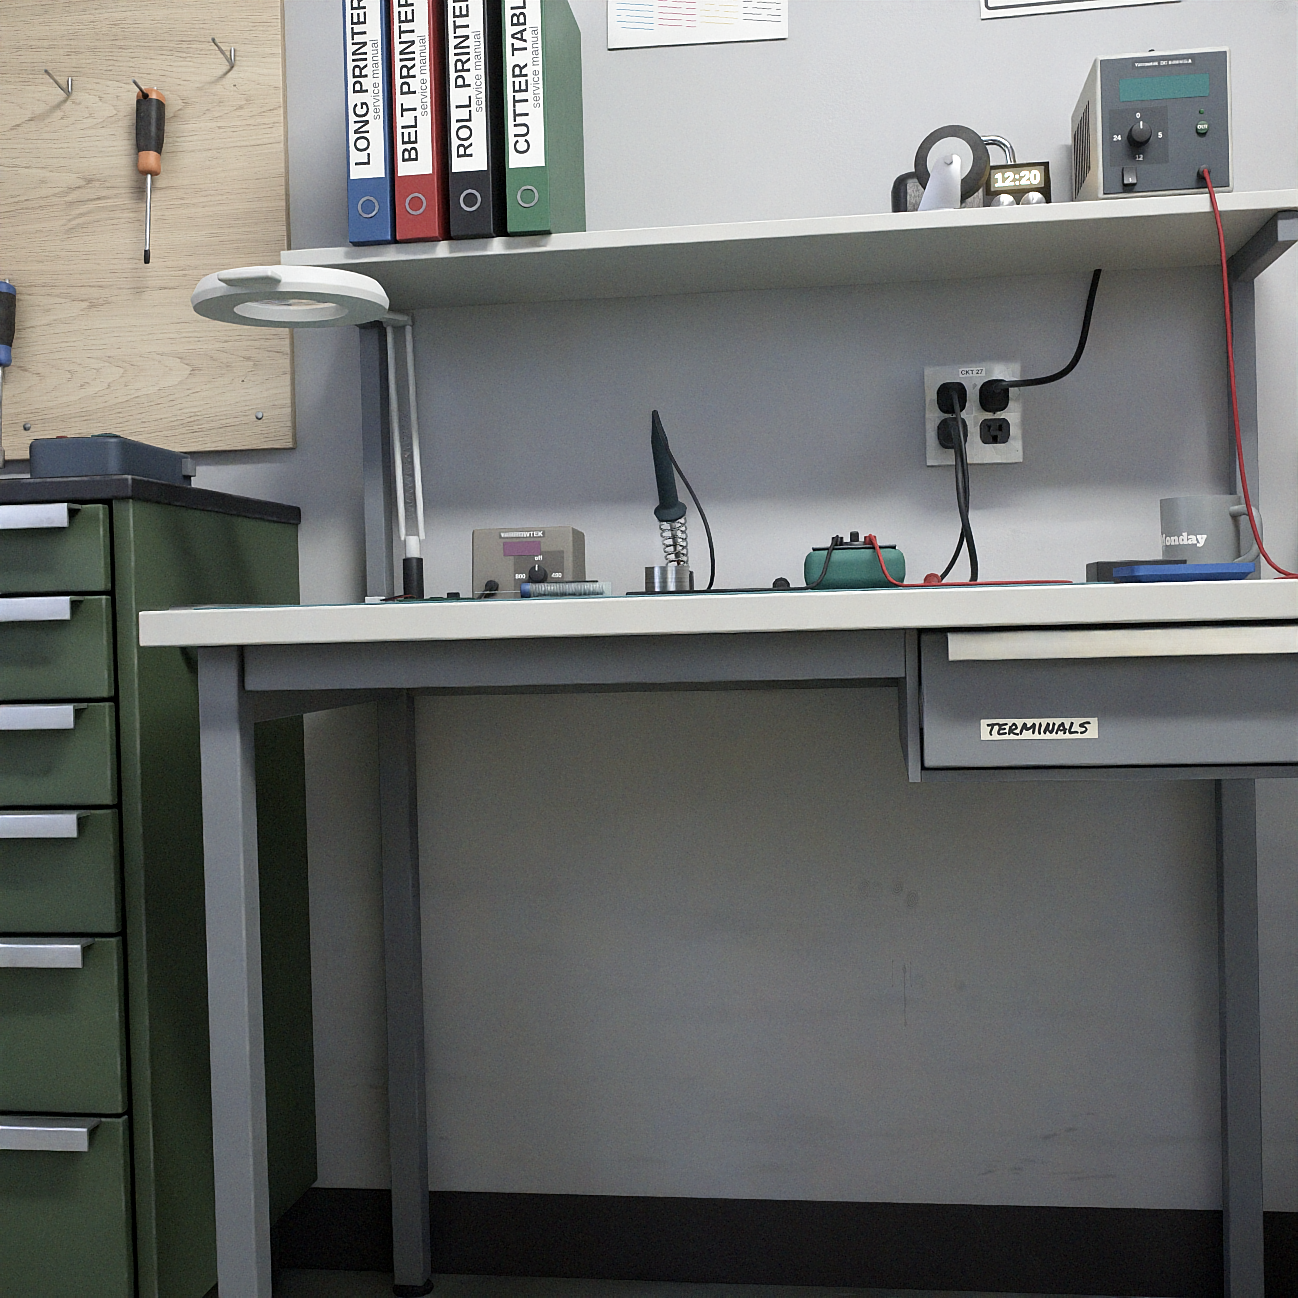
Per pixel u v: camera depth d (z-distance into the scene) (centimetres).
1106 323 178.5
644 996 187.5
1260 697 122.7
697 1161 186.9
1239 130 176.1
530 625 127.1
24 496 149.3
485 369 188.8
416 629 128.5
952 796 181.9
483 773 189.7
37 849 149.0
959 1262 182.3
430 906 191.0
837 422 183.0
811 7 182.5
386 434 187.3
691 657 130.4
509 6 160.4
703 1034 186.5
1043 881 180.7
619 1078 188.1
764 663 129.5
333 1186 193.4
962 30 180.2
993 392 170.2
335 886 192.6
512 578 170.0
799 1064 185.0
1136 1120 179.7
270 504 182.1
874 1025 183.7
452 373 189.4
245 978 135.6
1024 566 180.3
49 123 194.1
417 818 187.1
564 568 169.7
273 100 190.0
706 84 184.4
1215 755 123.3
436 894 190.8
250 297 140.3
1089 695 124.5
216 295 139.4
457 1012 190.7
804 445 183.6
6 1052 149.8
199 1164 159.8
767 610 124.4
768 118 183.5
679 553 175.8
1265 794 177.0
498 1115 190.3
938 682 126.2
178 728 157.5
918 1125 183.2
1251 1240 171.4
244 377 191.2
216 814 135.6
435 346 189.6
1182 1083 178.9
